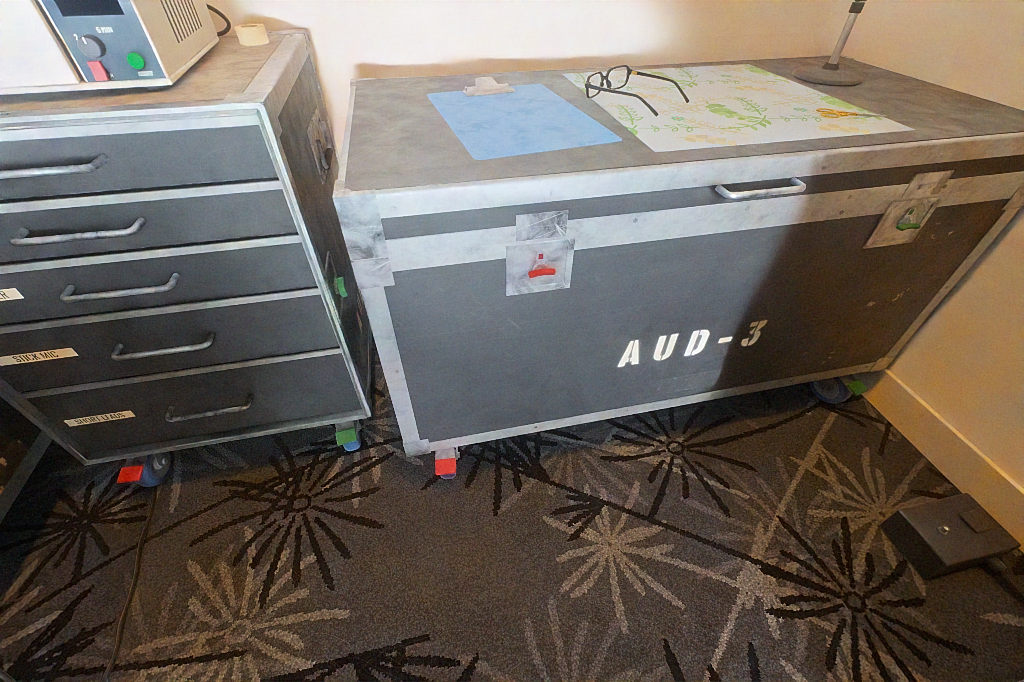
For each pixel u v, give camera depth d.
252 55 0.727
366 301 0.628
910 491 0.991
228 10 0.881
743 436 1.094
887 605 0.826
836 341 0.958
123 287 0.671
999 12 0.821
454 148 0.629
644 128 0.690
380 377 1.230
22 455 0.857
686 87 0.859
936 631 0.796
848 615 0.814
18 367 0.723
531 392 0.850
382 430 1.103
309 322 0.786
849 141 0.655
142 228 0.620
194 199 0.609
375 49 0.975
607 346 0.807
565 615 0.812
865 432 1.104
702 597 0.834
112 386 0.787
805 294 0.829
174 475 1.012
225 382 0.836
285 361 0.833
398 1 0.928
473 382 0.795
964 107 0.775
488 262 0.630
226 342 0.776
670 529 0.927
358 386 0.901
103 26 0.516
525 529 0.926
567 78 0.905
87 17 0.508
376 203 0.535
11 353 0.704
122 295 0.643
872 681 0.743
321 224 0.773
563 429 1.107
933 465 1.038
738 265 0.740
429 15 0.956
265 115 0.551
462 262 0.618
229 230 0.648
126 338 0.729
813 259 0.769
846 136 0.670
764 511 0.956
